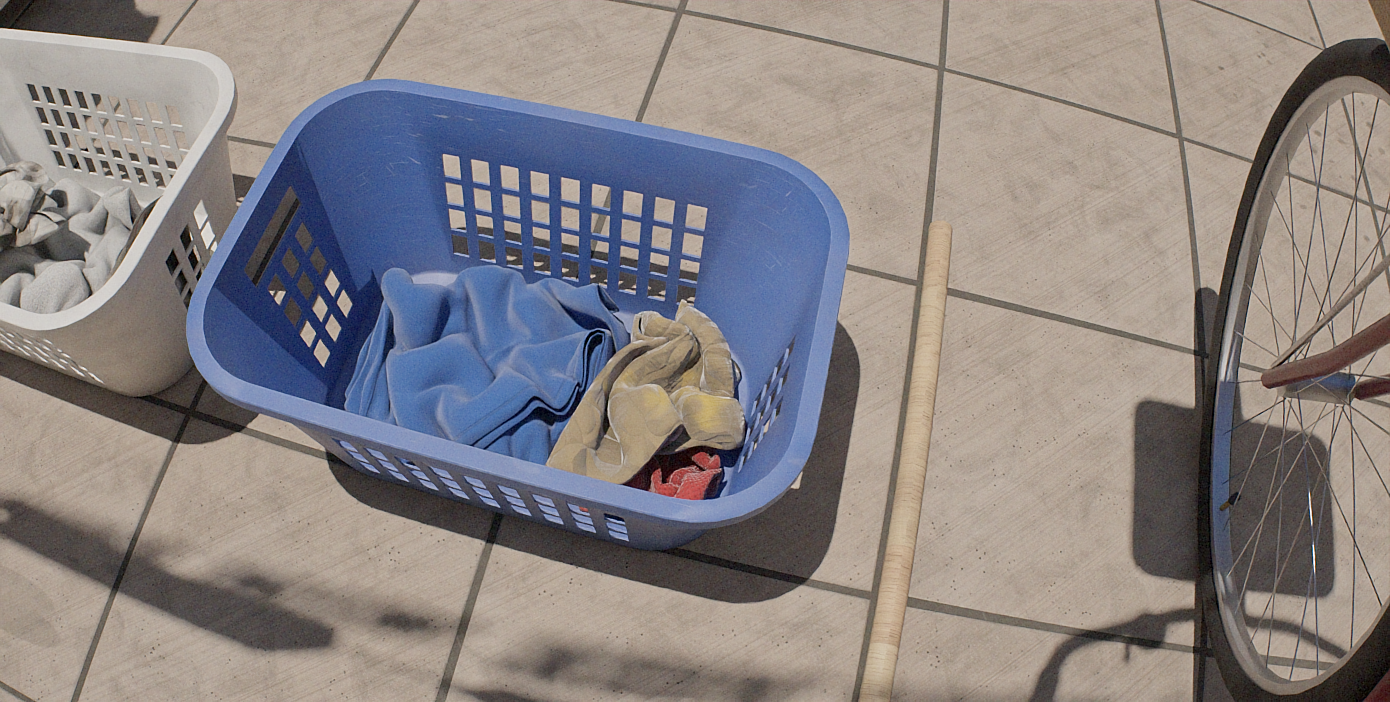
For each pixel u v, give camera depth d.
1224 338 1.056
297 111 1.311
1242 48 1.525
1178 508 1.058
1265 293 1.236
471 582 0.982
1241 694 0.780
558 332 1.090
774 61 1.398
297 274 0.976
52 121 1.123
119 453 1.023
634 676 0.941
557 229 1.075
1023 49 1.457
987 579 1.009
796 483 1.060
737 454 1.065
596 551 1.008
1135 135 1.375
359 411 1.041
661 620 0.973
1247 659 0.811
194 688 0.891
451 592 0.973
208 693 0.891
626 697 0.929
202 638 0.921
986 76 1.415
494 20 1.420
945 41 1.452
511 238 1.210
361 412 1.040
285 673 0.912
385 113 0.992
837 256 0.885
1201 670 0.954
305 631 0.938
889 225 1.251
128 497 0.996
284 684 0.906
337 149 0.994
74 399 1.054
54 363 1.028
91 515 0.979
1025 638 0.973
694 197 0.995
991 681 0.948
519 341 1.071
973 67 1.424
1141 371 1.155
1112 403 1.129
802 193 0.936
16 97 1.101
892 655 0.933
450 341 1.044
